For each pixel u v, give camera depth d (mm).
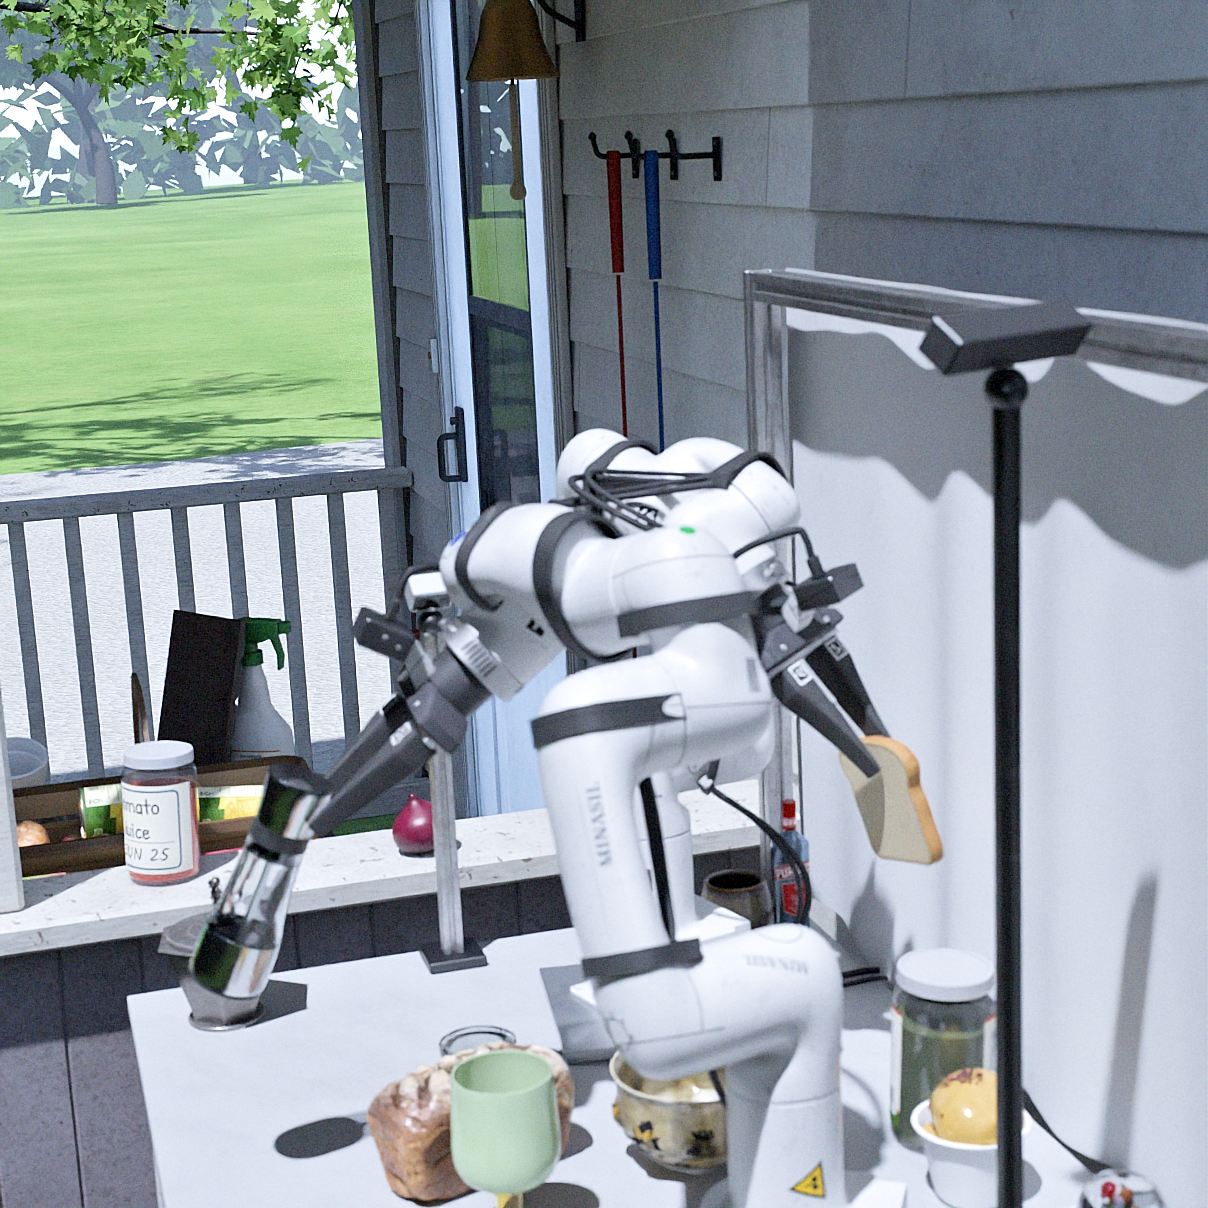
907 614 1971
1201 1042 1542
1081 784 1658
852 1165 1722
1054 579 1666
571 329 3350
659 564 1445
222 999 2025
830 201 2287
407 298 4638
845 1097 1842
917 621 1957
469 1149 1575
